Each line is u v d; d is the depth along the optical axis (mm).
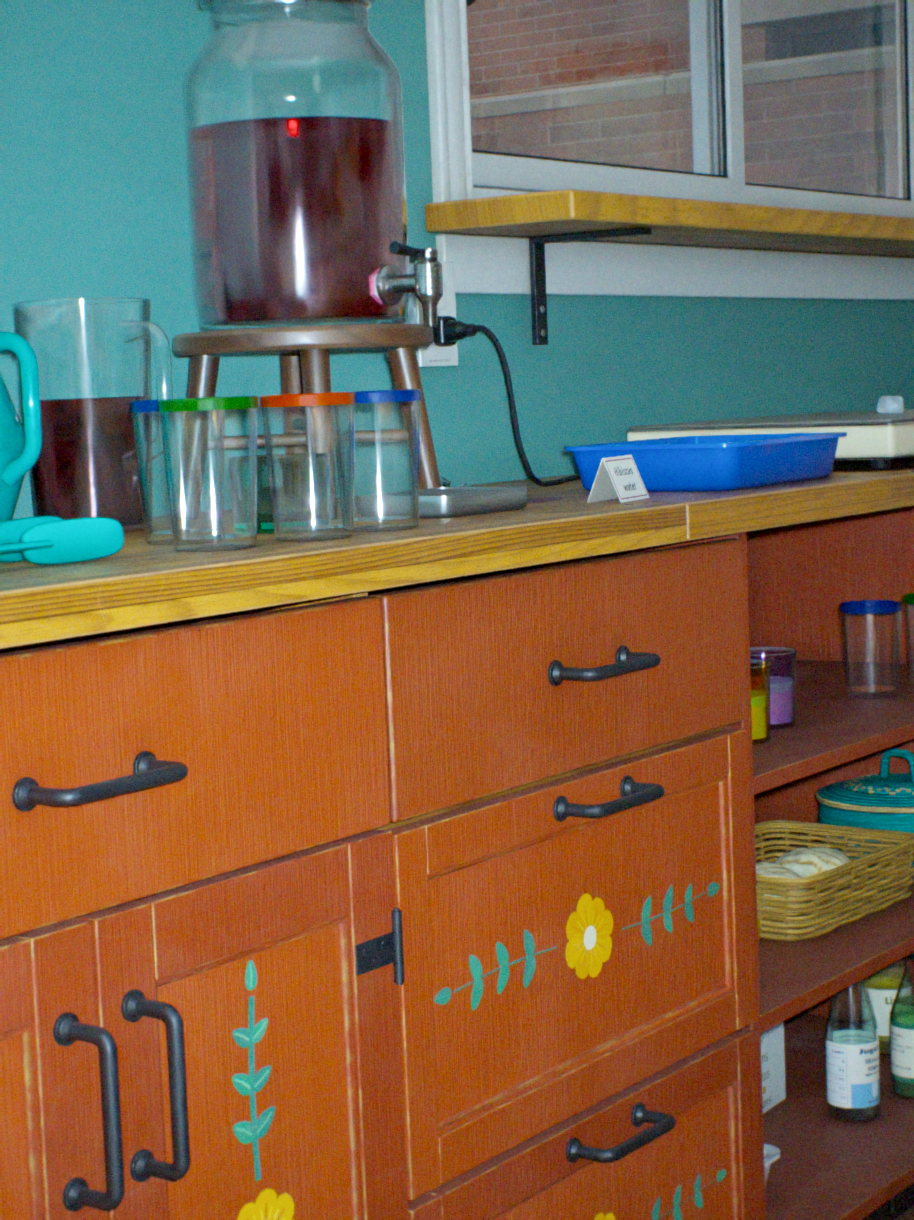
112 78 2197
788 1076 2957
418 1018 1818
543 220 2517
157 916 1570
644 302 3008
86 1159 1519
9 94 2090
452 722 1847
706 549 2178
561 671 1958
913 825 2875
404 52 2572
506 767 1911
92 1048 1521
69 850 1499
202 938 1608
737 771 2238
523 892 1953
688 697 2157
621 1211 2096
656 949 2137
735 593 2226
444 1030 1863
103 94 2188
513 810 1922
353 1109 1759
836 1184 2558
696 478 2299
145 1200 1567
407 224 2584
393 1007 1791
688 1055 2174
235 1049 1653
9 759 1454
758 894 2599
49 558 1625
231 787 1629
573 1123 2016
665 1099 2140
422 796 1816
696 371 3124
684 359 3097
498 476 2743
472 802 1911
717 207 2752
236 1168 1657
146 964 1562
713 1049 2221
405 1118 1812
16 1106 1479
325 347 2057
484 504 2058
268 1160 1686
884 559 3102
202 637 1600
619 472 2184
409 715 1799
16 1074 1478
